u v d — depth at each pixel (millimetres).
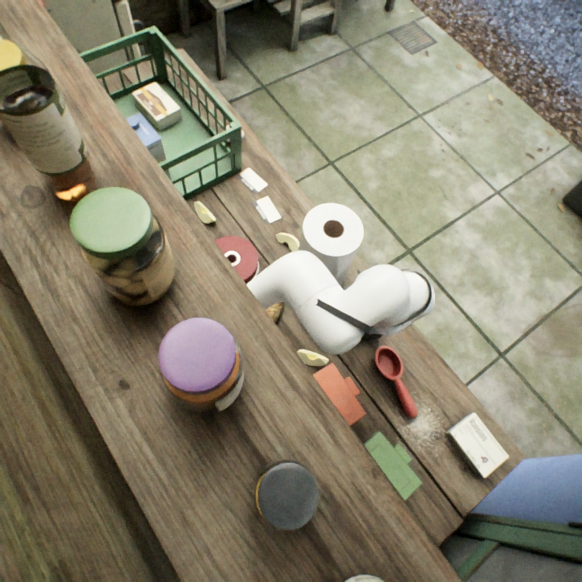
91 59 1127
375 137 2476
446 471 955
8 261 521
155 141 993
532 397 1945
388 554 438
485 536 913
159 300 522
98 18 1273
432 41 2873
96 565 333
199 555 420
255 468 457
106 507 444
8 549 234
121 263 436
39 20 689
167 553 418
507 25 3038
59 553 297
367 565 432
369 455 475
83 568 313
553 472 1277
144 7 2465
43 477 339
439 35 2906
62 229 546
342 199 2277
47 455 368
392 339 1068
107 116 626
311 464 465
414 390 1021
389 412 994
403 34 2868
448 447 976
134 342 498
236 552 425
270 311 1027
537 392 1958
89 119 621
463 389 1035
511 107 2697
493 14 3072
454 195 2368
